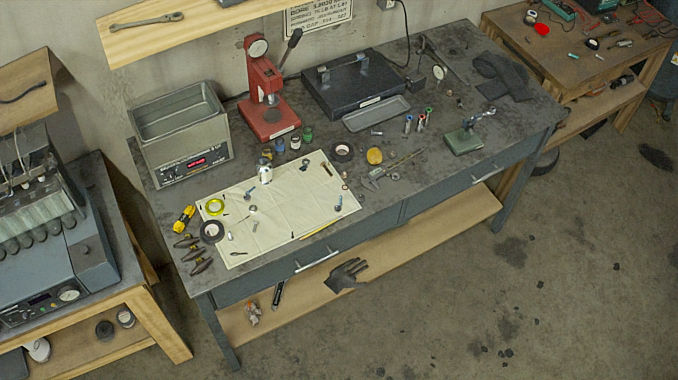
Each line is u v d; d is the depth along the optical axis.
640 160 2.913
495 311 2.306
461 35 2.093
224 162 1.643
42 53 1.246
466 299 2.343
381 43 2.041
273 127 1.699
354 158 1.672
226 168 1.629
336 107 1.736
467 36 2.092
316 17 1.757
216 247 1.458
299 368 2.123
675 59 2.663
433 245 2.265
